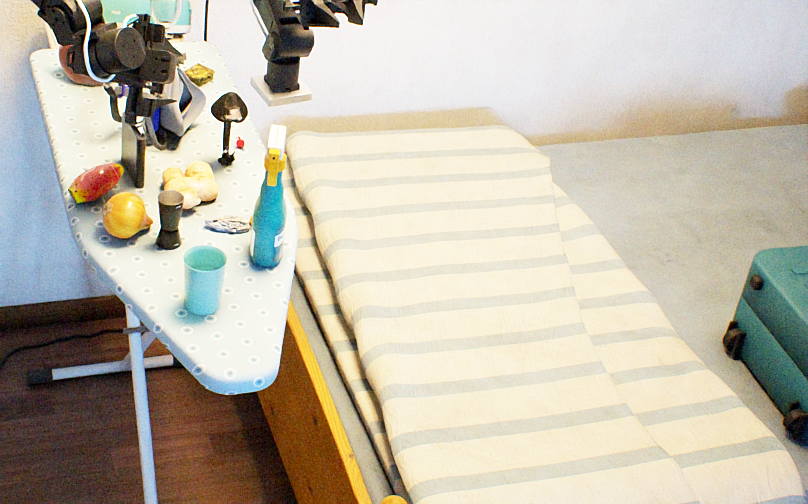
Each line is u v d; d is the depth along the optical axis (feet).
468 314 8.740
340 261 9.046
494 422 7.942
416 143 10.394
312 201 9.636
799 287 8.712
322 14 7.539
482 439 7.815
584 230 9.792
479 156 10.334
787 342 8.619
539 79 11.116
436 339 8.505
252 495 9.676
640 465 7.754
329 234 9.316
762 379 8.909
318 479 8.271
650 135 11.815
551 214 9.786
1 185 10.158
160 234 7.115
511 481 7.542
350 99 10.669
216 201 7.530
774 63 11.783
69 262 10.726
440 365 8.305
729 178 11.085
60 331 10.901
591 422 8.027
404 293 8.859
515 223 9.643
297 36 8.226
